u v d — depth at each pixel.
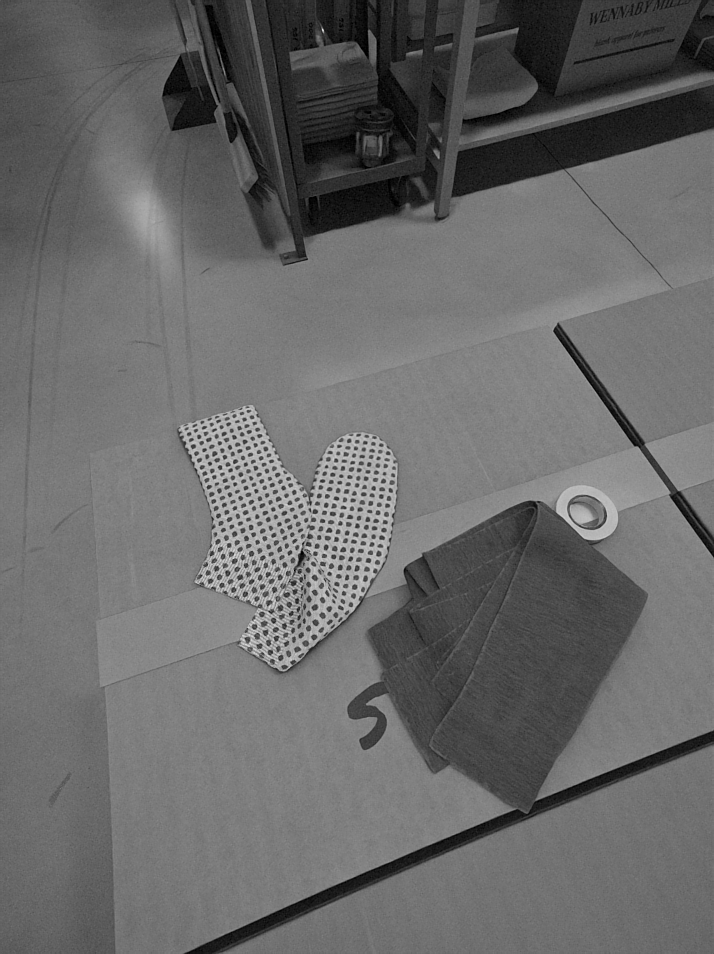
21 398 1.349
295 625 0.310
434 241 1.610
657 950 0.243
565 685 0.284
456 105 1.337
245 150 1.378
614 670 0.301
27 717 0.969
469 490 0.362
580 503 0.354
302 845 0.265
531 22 1.637
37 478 1.227
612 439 0.379
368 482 0.364
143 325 1.468
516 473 0.368
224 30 1.555
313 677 0.304
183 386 1.353
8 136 1.963
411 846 0.263
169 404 1.325
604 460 0.370
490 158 1.818
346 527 0.348
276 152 1.278
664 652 0.305
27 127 1.991
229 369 1.377
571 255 1.557
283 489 0.365
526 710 0.281
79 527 1.160
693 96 1.948
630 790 0.272
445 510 0.355
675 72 1.652
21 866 0.861
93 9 2.471
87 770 0.923
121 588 0.335
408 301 1.482
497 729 0.277
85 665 1.011
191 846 0.266
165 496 0.368
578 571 0.306
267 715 0.295
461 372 0.415
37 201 1.767
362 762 0.282
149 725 0.294
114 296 1.531
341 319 1.455
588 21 1.460
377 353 1.388
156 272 1.578
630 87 1.623
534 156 1.814
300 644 0.299
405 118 1.670
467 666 0.286
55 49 2.288
